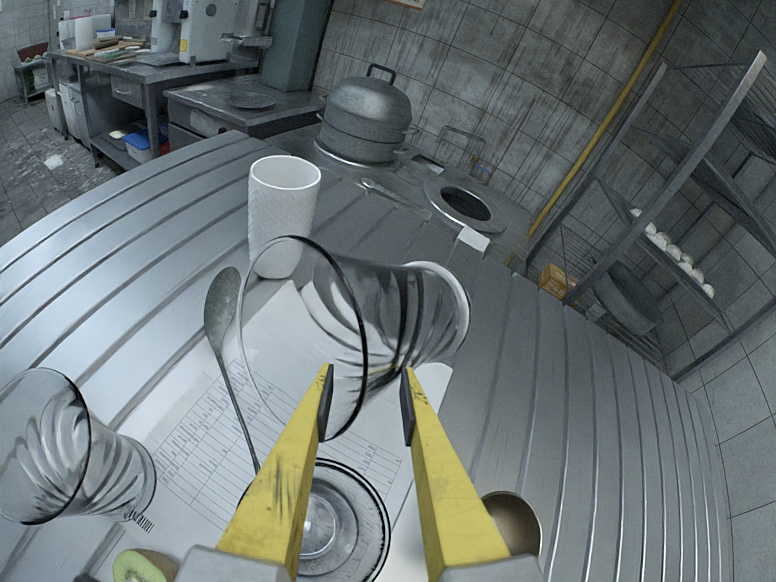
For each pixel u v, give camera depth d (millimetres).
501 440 285
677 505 274
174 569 110
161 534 138
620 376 422
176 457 180
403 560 185
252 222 277
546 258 1373
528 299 466
